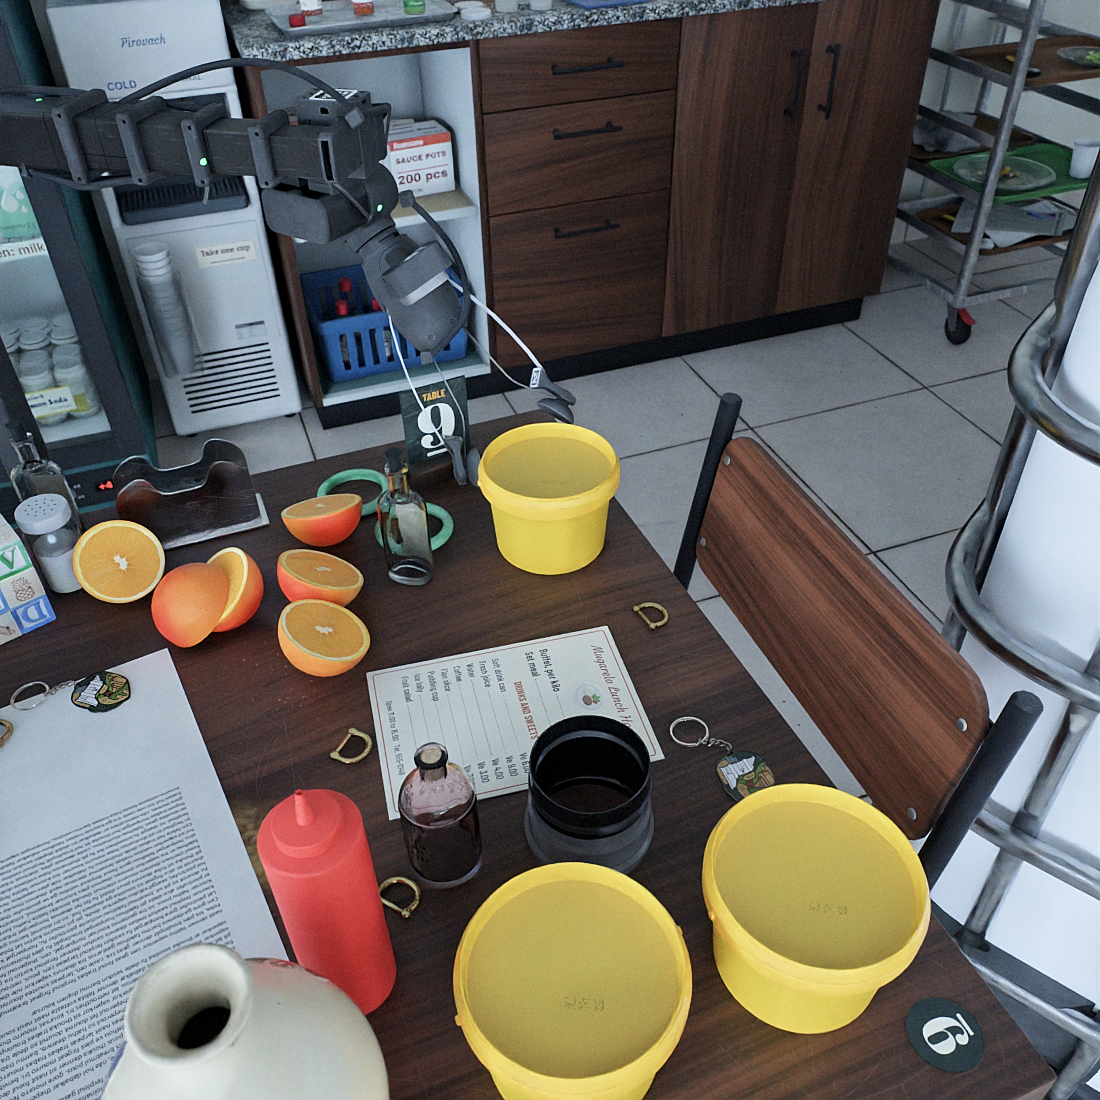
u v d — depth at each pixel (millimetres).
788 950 546
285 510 945
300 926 537
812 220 2568
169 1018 407
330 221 817
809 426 2468
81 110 788
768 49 2247
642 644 846
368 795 732
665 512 2211
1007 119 2362
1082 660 826
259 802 729
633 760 678
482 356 2534
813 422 2482
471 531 969
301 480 1041
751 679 812
